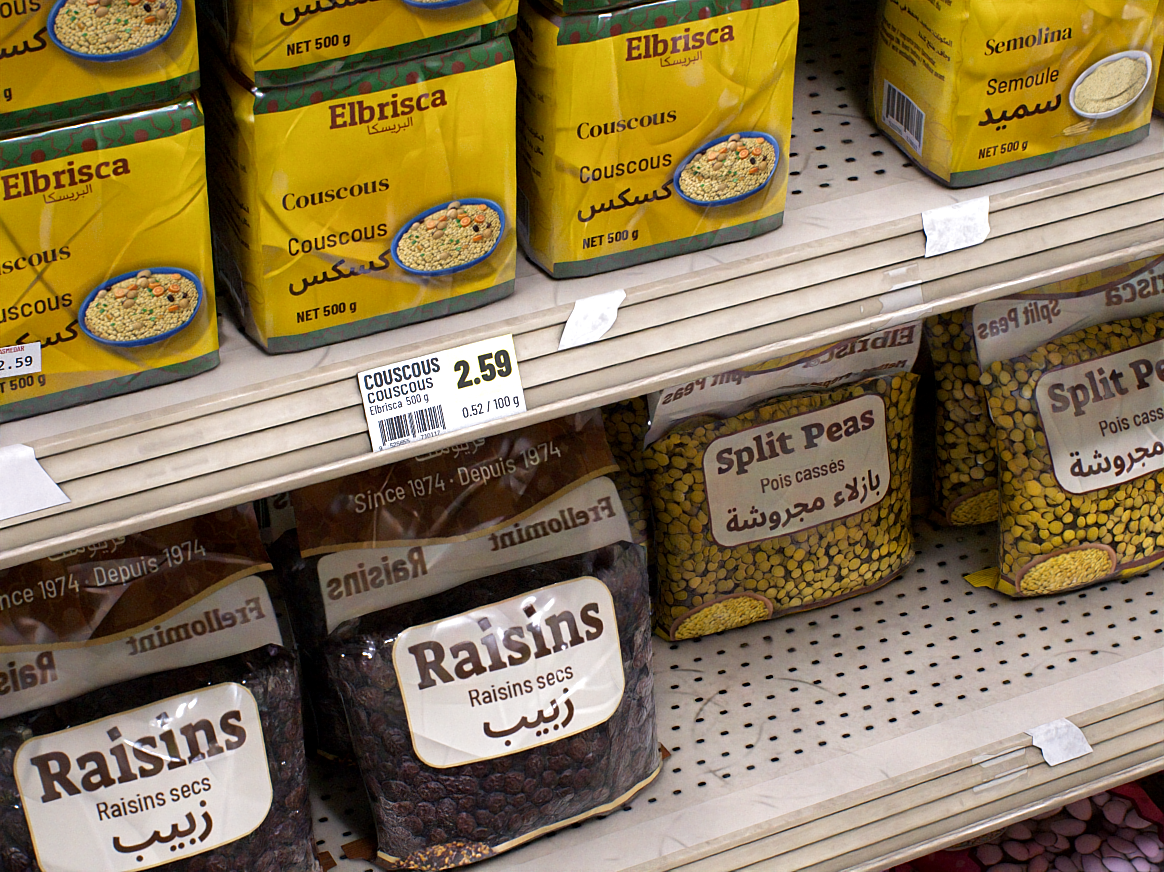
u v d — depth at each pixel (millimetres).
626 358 1008
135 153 894
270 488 954
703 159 1002
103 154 890
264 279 948
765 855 1222
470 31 923
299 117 914
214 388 953
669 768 1250
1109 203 1084
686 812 1227
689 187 1007
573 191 988
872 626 1332
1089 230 1082
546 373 996
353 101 921
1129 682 1303
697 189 1009
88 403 944
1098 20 1046
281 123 913
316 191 934
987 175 1068
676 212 1011
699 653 1314
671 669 1304
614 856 1204
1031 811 1270
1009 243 1069
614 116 976
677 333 1016
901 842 1251
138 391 951
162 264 924
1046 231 1075
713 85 985
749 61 986
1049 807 1275
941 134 1057
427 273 973
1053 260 1078
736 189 1018
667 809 1229
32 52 858
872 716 1281
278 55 893
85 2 856
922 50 1053
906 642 1323
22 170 880
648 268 1020
